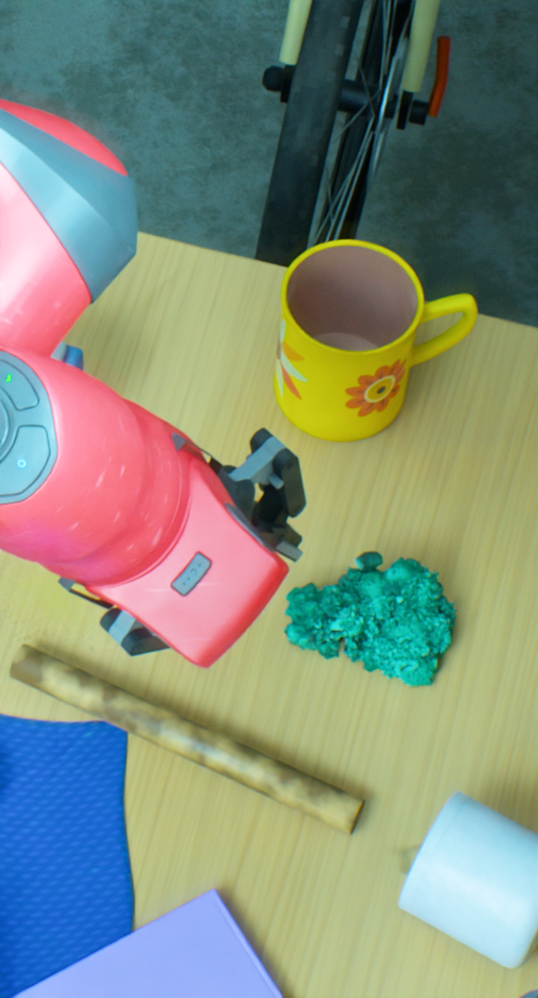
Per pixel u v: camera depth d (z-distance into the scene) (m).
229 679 1.616
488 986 1.499
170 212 2.991
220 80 3.108
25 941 1.516
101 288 1.257
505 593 1.650
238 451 1.714
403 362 1.671
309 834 1.555
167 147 3.048
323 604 1.614
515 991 1.497
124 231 1.241
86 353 1.762
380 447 1.715
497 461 1.708
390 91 2.412
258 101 3.088
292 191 2.123
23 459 1.155
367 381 1.662
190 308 1.783
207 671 1.619
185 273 1.801
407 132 3.058
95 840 1.552
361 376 1.656
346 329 1.750
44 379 1.162
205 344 1.765
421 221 2.980
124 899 1.529
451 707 1.603
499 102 3.083
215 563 1.258
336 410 1.685
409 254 2.952
